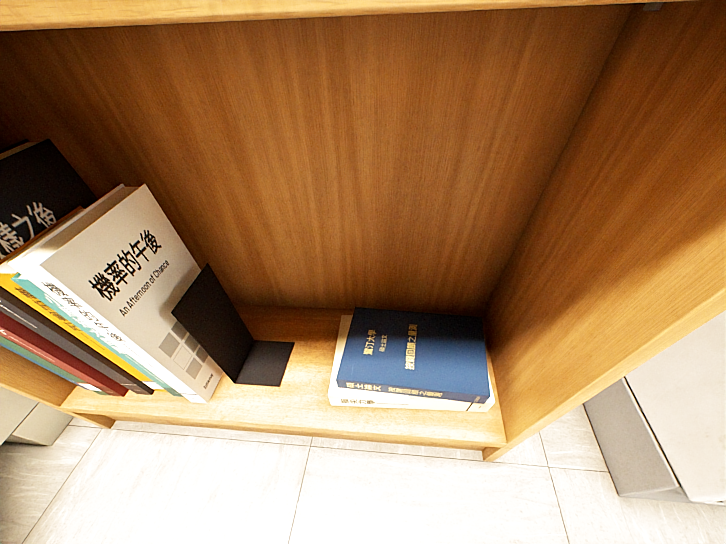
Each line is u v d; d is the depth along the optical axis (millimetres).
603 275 214
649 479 354
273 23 229
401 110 268
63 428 487
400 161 304
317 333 476
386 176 318
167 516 403
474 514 392
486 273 416
